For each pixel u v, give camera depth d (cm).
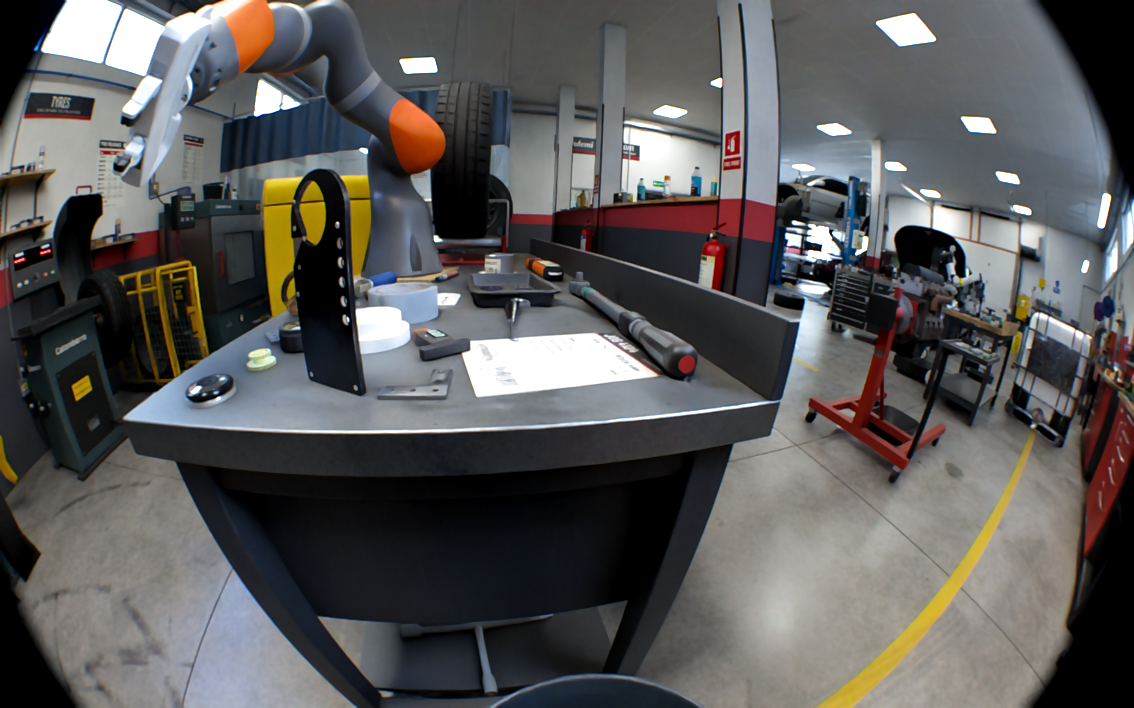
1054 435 110.5
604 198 447.6
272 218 133.7
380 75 508.4
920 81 234.6
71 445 66.2
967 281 196.5
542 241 144.6
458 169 103.0
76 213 82.8
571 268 101.9
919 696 31.5
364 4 275.6
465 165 103.3
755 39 156.9
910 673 41.3
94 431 88.1
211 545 83.9
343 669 39.7
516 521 38.4
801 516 122.6
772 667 64.5
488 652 63.4
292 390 28.7
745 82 166.4
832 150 691.5
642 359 40.6
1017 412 172.6
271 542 32.8
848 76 327.8
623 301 66.5
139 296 152.3
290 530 33.3
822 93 417.7
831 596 82.3
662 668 71.1
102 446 93.4
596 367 37.8
